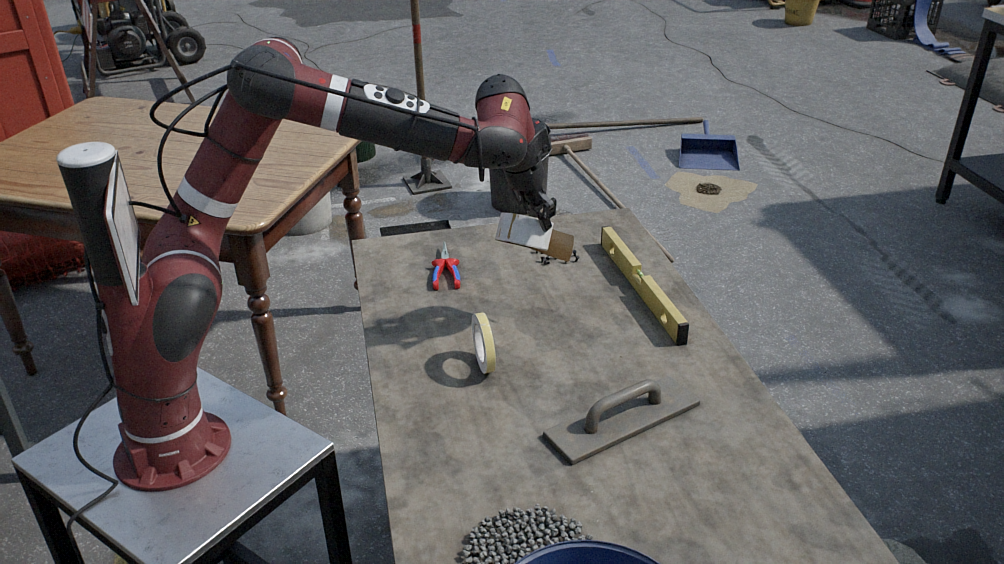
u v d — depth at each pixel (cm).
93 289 140.1
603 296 195.6
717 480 146.3
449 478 148.1
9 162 277.4
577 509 141.5
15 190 259.5
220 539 146.4
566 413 161.7
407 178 436.1
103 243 134.4
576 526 136.8
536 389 167.9
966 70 536.6
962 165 383.1
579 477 147.6
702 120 492.7
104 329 144.2
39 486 158.6
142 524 147.3
